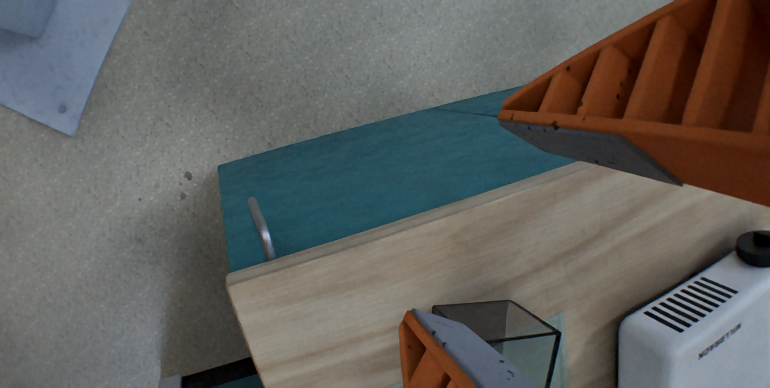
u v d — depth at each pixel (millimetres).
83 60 1002
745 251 498
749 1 64
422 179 618
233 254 498
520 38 1369
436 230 415
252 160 1026
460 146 747
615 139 79
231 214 649
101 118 1054
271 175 835
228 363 1267
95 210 1087
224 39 1118
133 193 1112
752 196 68
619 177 473
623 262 497
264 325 382
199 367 1243
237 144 1176
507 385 89
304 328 393
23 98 966
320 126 1235
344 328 405
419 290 420
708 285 491
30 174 1014
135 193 1114
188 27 1084
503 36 1351
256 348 383
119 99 1061
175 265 1177
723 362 454
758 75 67
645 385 458
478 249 432
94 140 1058
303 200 640
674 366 422
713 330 433
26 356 1073
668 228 514
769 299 468
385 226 424
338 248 398
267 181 797
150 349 1190
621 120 77
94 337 1134
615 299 504
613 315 508
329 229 512
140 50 1056
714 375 452
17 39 933
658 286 527
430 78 1304
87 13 983
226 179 891
